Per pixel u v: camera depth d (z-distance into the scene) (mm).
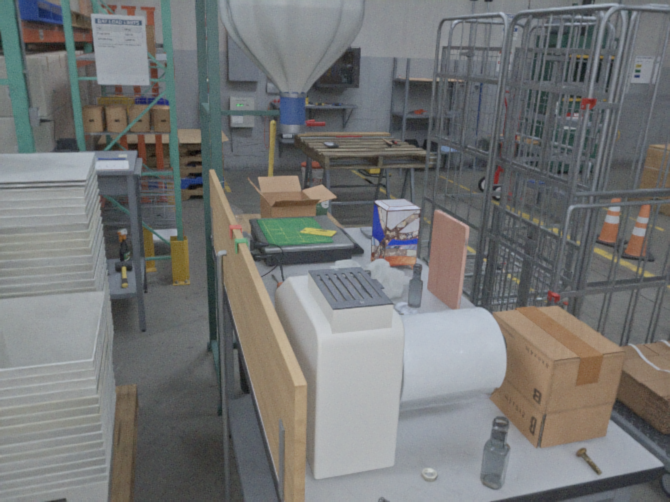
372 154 5006
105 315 1864
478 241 3288
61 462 1575
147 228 3910
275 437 982
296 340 1038
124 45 3495
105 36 3451
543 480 1002
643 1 8429
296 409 801
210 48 2075
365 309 893
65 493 1608
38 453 1543
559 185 2590
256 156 7580
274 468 1007
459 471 1016
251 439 2153
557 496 992
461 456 1054
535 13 2666
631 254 4899
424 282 1837
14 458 1528
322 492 956
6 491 1547
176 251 3962
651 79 2286
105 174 2977
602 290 2531
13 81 3144
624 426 2341
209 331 3105
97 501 1654
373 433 971
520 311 1203
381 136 6107
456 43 7836
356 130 7849
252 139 7490
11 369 1443
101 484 1632
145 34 3508
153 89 5470
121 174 2999
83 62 3851
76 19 5196
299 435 818
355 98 7695
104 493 1649
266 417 1071
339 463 972
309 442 985
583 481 1004
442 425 1139
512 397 1148
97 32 3432
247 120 7259
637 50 8678
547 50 2650
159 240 4484
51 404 1505
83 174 1860
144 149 5695
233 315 1556
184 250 3976
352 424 952
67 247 1861
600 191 2341
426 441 1090
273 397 976
